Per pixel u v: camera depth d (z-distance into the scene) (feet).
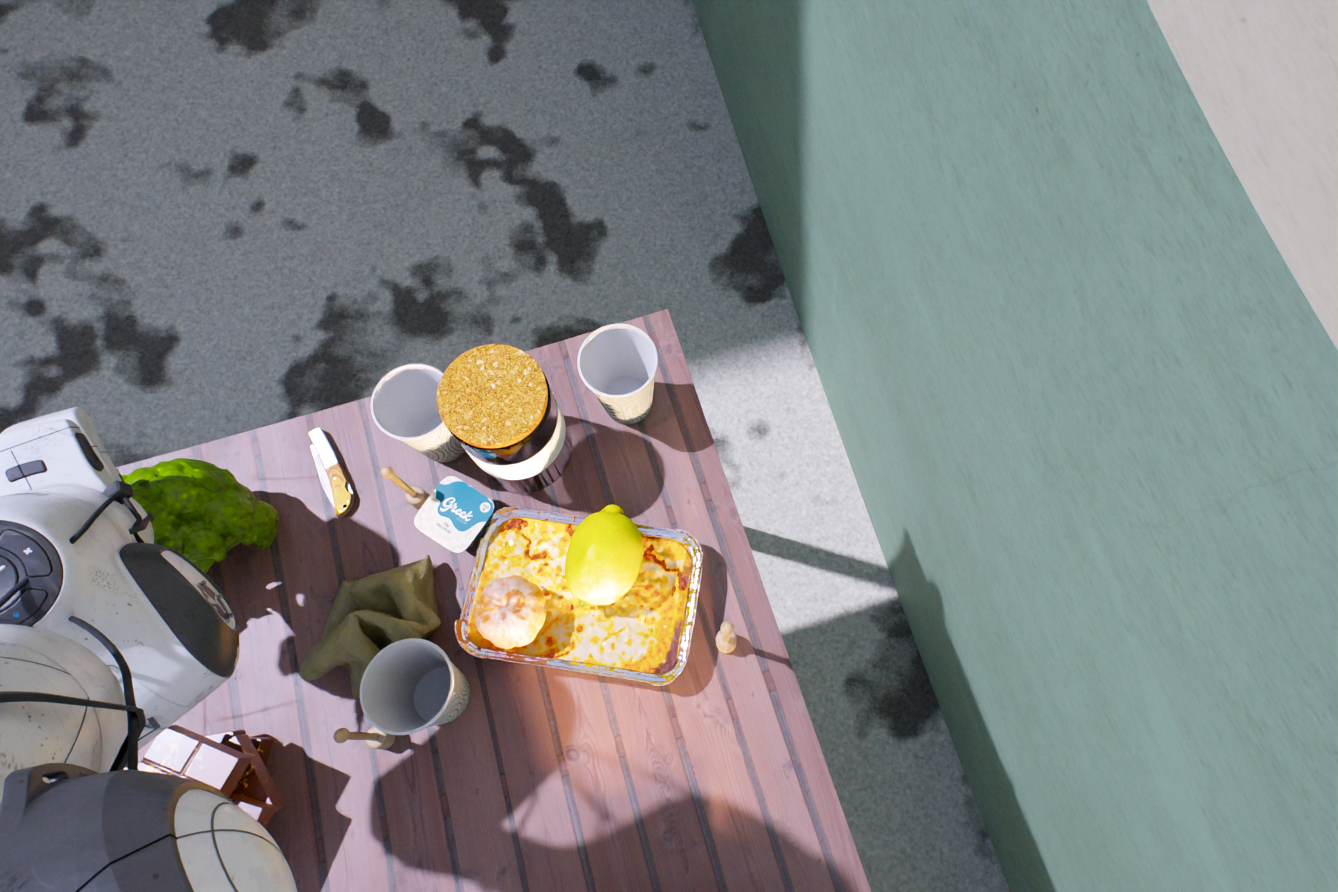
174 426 6.320
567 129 6.940
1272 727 2.428
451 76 7.119
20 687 1.274
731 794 2.916
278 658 3.112
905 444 4.696
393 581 2.980
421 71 7.141
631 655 2.970
